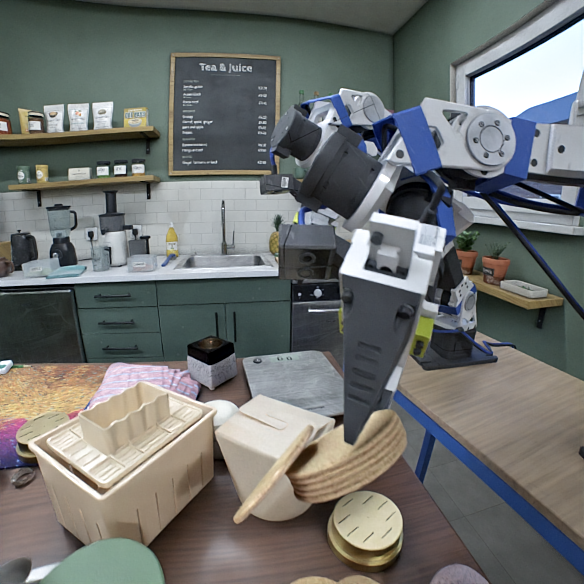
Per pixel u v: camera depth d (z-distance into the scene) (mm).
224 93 1894
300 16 1829
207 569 241
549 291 1053
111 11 1630
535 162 213
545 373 601
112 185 1901
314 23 1884
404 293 133
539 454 383
